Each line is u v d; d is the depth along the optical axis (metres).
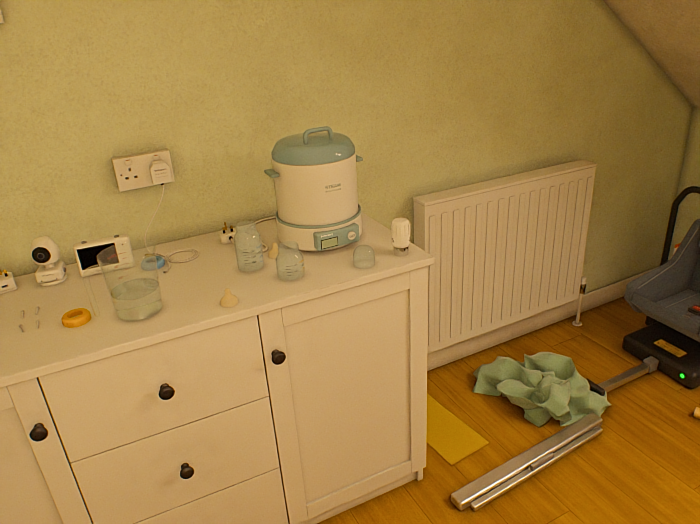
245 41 1.522
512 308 2.268
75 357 1.102
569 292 2.407
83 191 1.473
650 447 1.856
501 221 2.063
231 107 1.571
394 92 1.787
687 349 2.214
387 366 1.525
